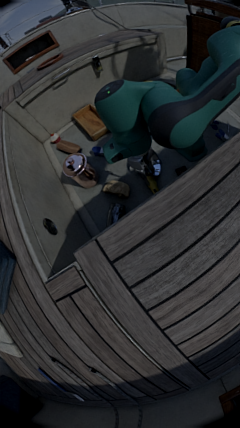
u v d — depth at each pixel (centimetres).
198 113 17.2
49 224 41.7
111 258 23.8
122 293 22.2
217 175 22.8
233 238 20.2
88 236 65.9
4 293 24.1
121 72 71.7
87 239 62.4
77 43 60.8
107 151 35.9
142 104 23.6
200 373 13.7
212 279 19.6
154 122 20.1
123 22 51.0
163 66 77.3
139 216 24.3
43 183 56.0
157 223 23.5
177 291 20.6
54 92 62.7
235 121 65.2
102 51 50.1
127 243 23.8
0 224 31.1
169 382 14.6
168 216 23.3
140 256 23.0
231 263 19.4
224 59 10.3
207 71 26.0
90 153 78.9
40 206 43.3
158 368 16.8
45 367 20.1
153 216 23.8
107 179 73.3
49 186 60.3
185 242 21.9
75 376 17.7
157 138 22.6
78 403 13.8
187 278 20.6
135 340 20.8
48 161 80.6
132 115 24.6
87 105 82.9
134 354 18.7
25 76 59.7
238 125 64.3
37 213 39.3
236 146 22.9
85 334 21.4
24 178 43.0
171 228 22.9
